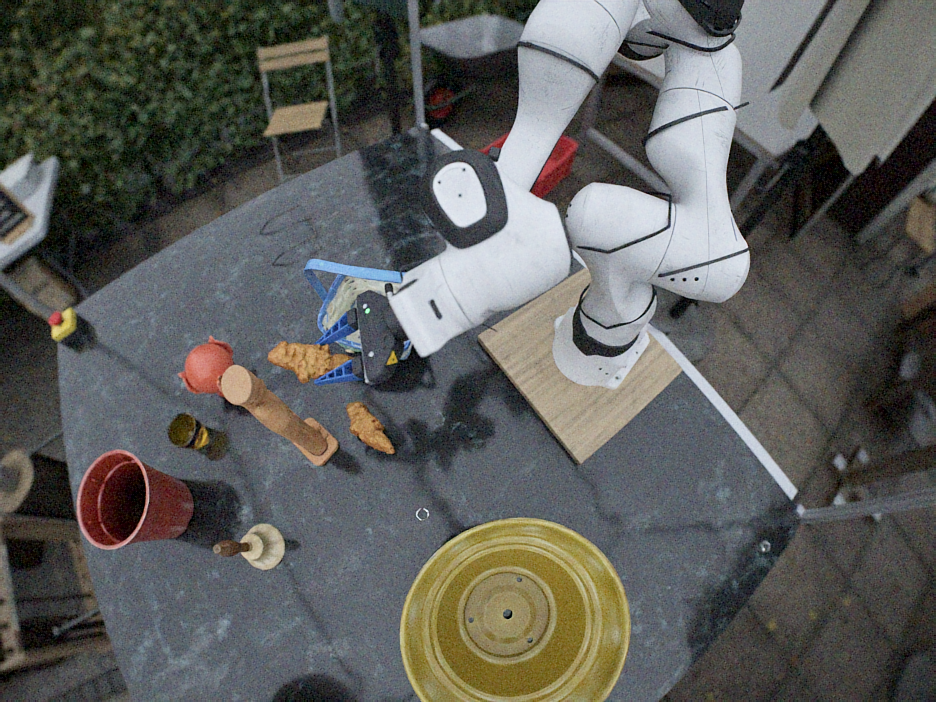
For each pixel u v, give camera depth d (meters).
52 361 1.632
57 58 1.196
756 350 1.677
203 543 0.579
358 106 2.683
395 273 0.576
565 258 0.357
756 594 1.141
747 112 1.279
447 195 0.363
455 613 0.528
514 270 0.359
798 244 2.062
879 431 1.430
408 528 0.611
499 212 0.353
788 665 0.981
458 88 2.326
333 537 0.600
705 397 0.718
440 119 2.456
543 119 0.431
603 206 0.423
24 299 0.691
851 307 1.820
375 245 0.906
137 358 0.758
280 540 0.585
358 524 0.612
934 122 1.290
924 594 1.006
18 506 0.879
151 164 2.103
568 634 0.490
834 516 0.499
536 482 0.648
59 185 1.575
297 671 0.486
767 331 1.731
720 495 0.620
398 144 1.109
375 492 0.640
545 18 0.331
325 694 0.470
